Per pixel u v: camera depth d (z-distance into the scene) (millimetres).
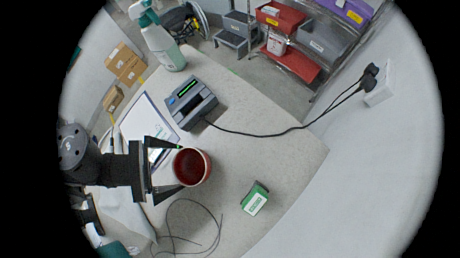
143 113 315
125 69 1137
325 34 813
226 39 1241
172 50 267
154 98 330
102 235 208
